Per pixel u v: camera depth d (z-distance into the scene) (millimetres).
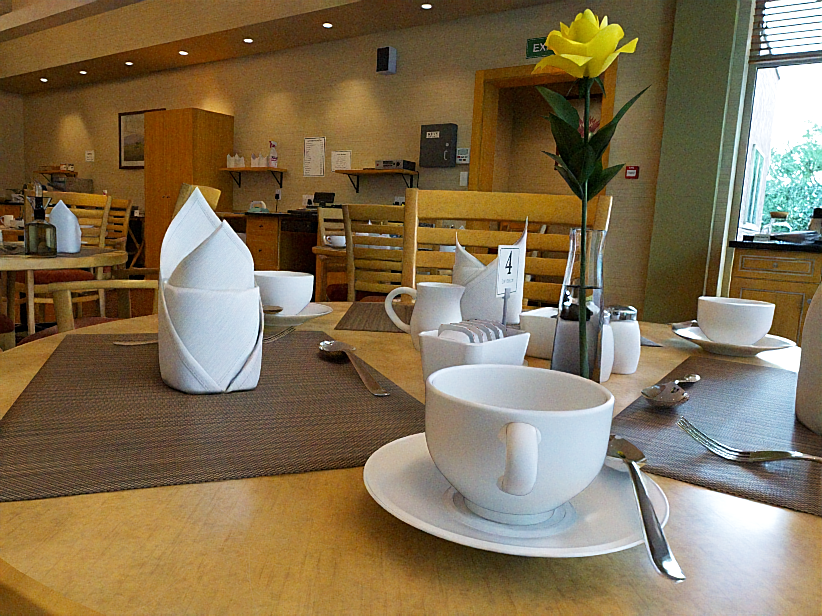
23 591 232
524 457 236
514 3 4781
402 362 654
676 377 649
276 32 5853
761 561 282
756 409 539
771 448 437
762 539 303
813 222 3690
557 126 491
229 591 238
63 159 9207
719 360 756
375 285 2937
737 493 355
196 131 6563
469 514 298
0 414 424
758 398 578
